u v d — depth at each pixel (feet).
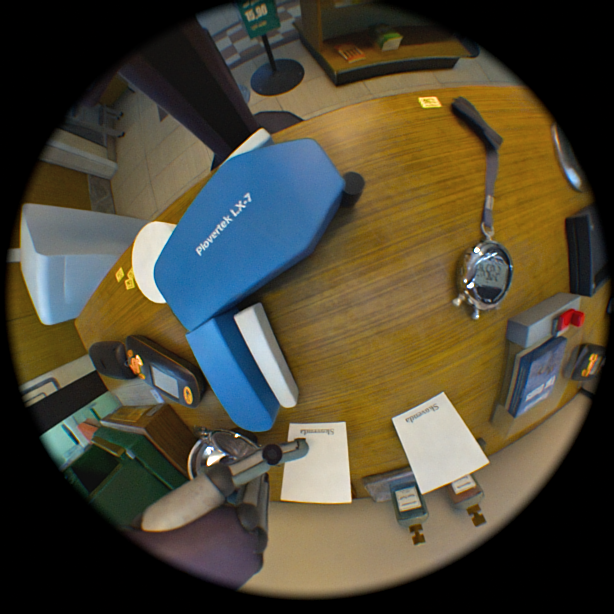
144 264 0.356
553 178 0.252
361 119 0.330
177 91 0.876
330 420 0.532
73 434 0.879
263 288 0.455
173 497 0.165
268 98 2.622
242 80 2.514
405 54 1.624
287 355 0.490
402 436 0.439
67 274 1.215
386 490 0.618
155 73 0.613
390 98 0.302
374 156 0.352
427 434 0.397
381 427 0.520
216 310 0.348
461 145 0.305
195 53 0.671
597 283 0.220
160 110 2.789
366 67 1.983
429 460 0.336
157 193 3.348
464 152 0.309
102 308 0.580
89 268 1.508
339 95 2.474
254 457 0.306
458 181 0.333
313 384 0.503
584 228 0.210
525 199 0.300
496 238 0.347
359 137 0.344
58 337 1.535
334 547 0.441
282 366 0.422
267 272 0.318
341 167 0.368
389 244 0.396
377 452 0.556
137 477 0.355
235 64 2.380
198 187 0.414
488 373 0.433
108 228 2.031
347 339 0.460
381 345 0.453
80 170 2.329
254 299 0.465
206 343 0.374
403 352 0.450
